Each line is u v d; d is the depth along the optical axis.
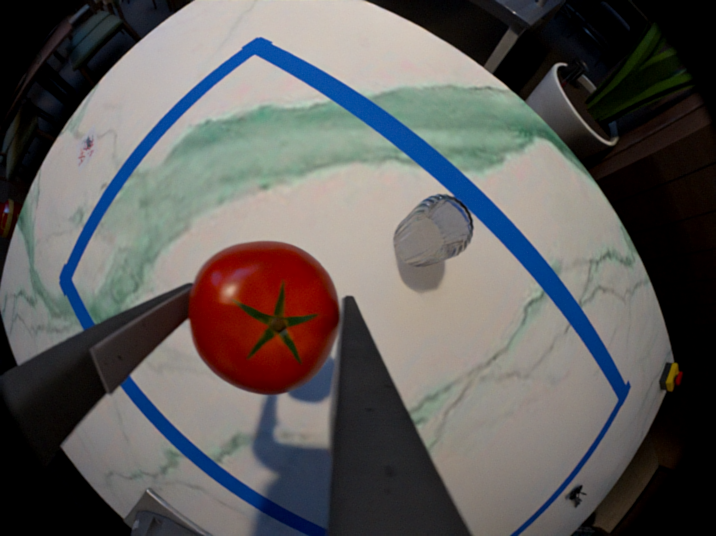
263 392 0.091
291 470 0.299
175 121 0.341
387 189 0.352
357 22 0.389
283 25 0.378
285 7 0.386
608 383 0.350
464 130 0.373
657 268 0.563
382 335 0.331
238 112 0.350
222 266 0.088
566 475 0.322
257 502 0.285
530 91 1.275
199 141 0.340
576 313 0.357
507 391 0.334
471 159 0.368
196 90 0.349
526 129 0.387
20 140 0.514
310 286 0.098
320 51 0.373
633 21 0.783
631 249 0.388
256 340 0.086
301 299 0.096
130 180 0.325
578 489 0.309
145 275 0.313
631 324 0.369
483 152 0.371
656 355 0.372
